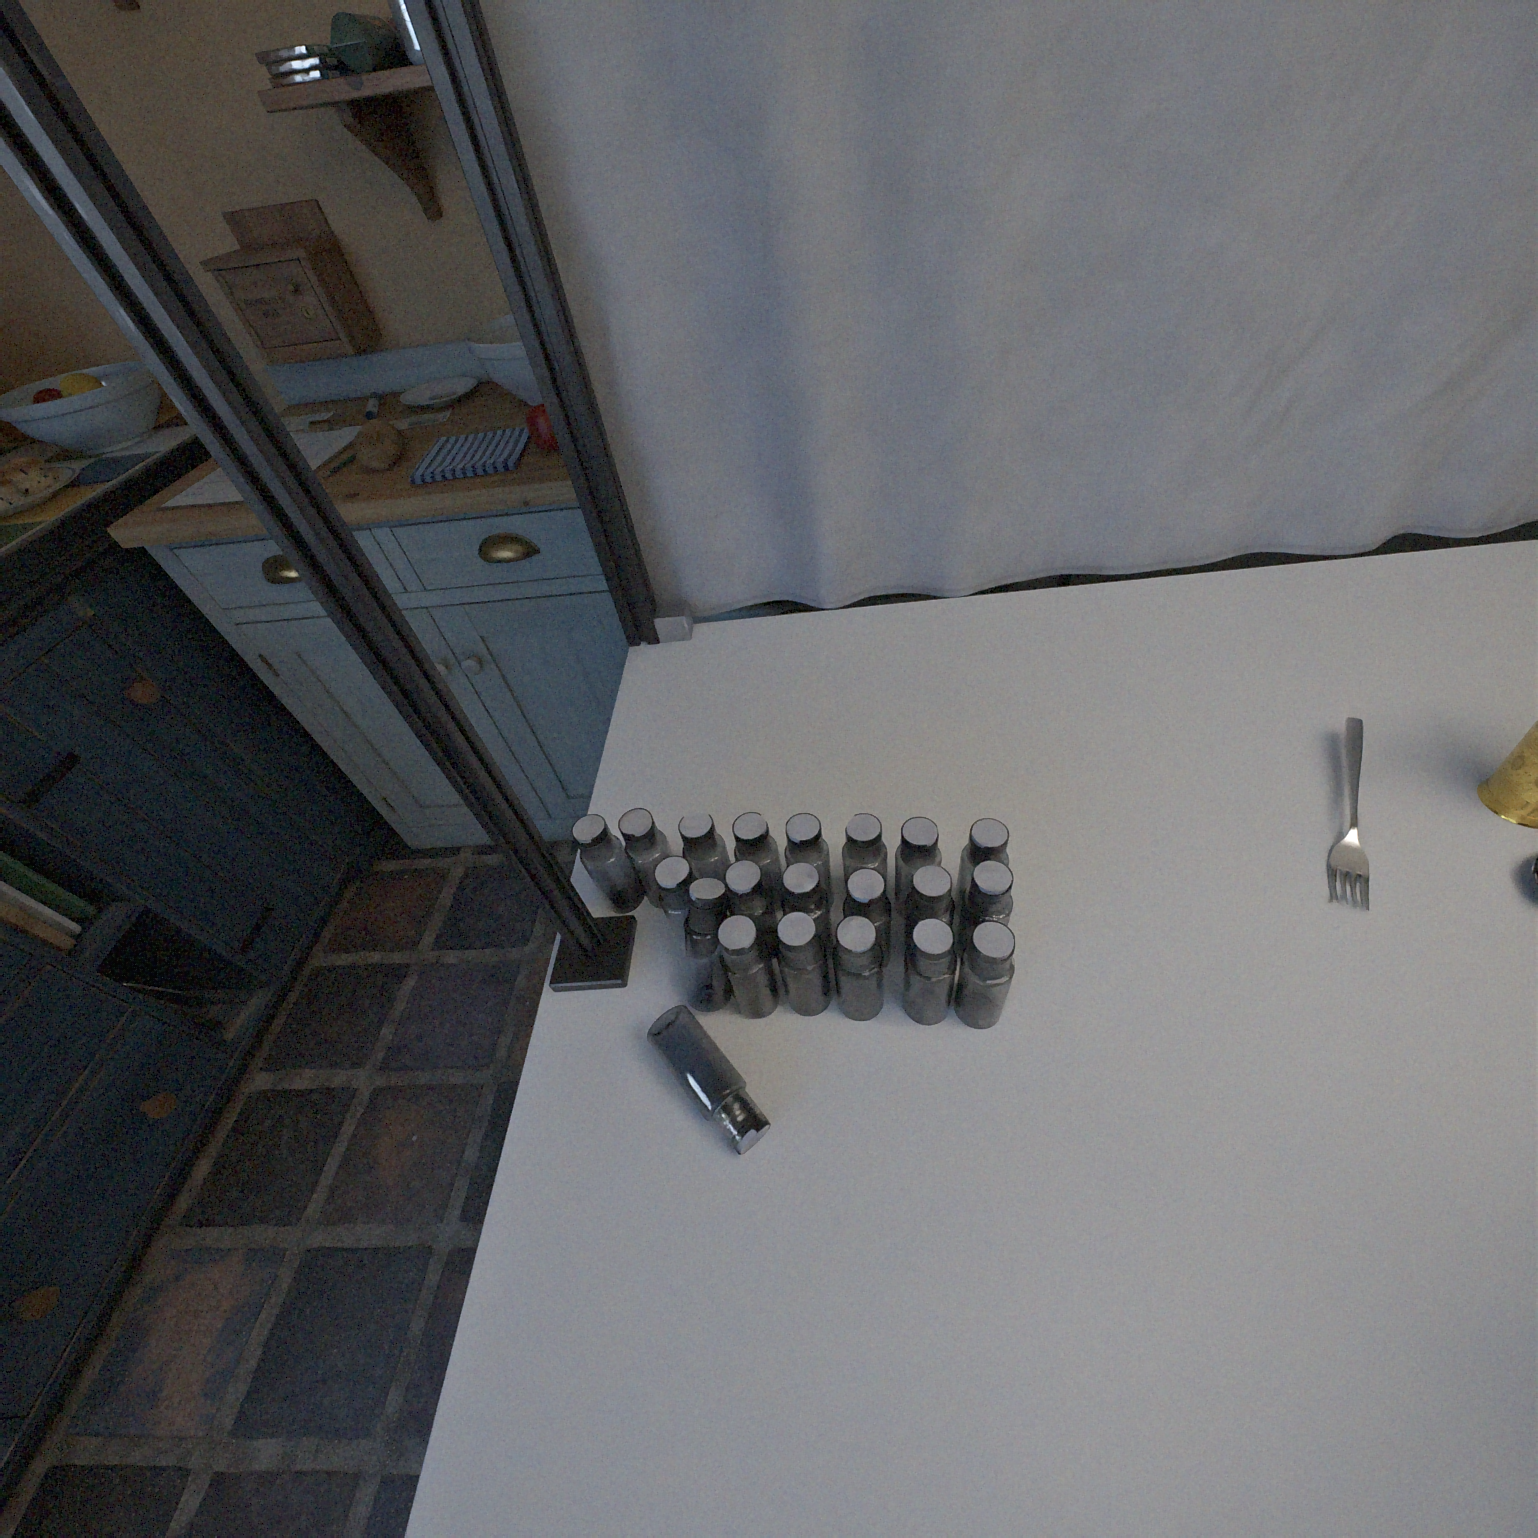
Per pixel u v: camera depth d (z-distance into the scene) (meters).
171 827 1.177
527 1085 0.473
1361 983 0.460
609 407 0.680
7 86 0.171
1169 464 0.726
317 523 0.261
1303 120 0.532
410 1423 0.946
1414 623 0.706
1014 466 0.733
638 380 0.658
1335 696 0.647
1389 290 0.625
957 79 0.508
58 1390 0.998
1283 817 0.559
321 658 1.254
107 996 1.060
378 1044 1.345
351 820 1.600
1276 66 0.507
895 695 0.716
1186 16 0.492
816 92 0.516
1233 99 0.520
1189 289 0.610
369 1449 0.934
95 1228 1.023
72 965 1.014
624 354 0.641
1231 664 0.693
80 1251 1.002
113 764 1.091
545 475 0.990
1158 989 0.472
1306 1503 0.305
